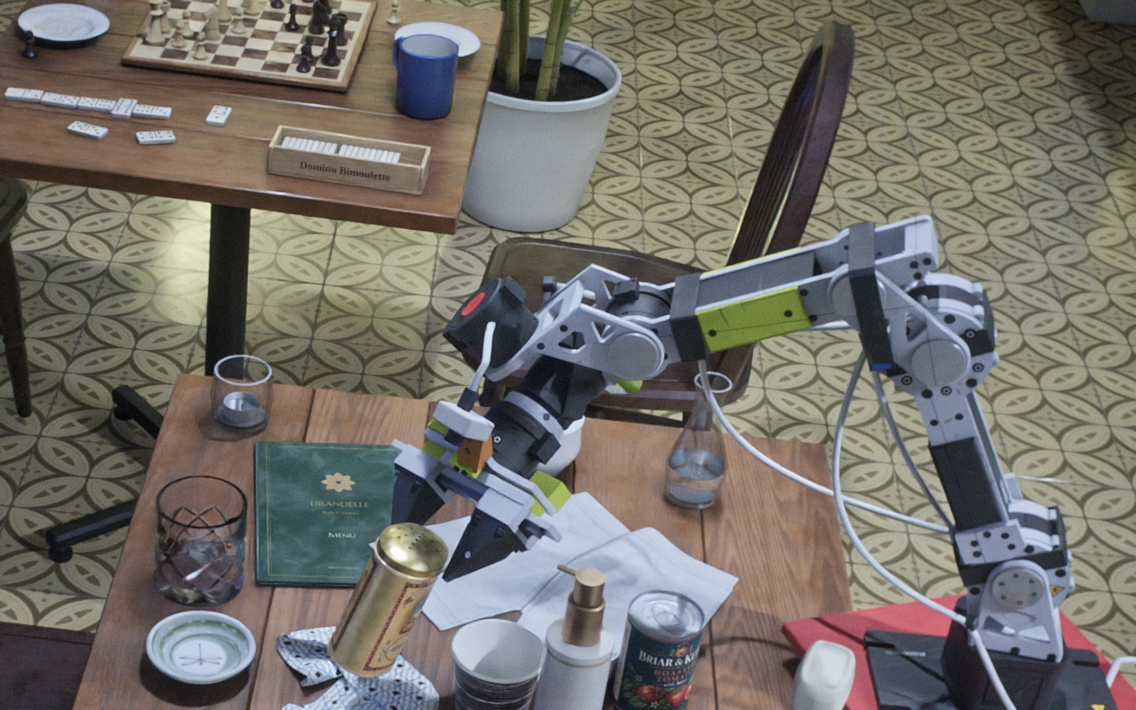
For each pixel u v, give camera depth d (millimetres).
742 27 5146
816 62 2899
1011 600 1708
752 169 4471
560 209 4130
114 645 1844
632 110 4685
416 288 3935
